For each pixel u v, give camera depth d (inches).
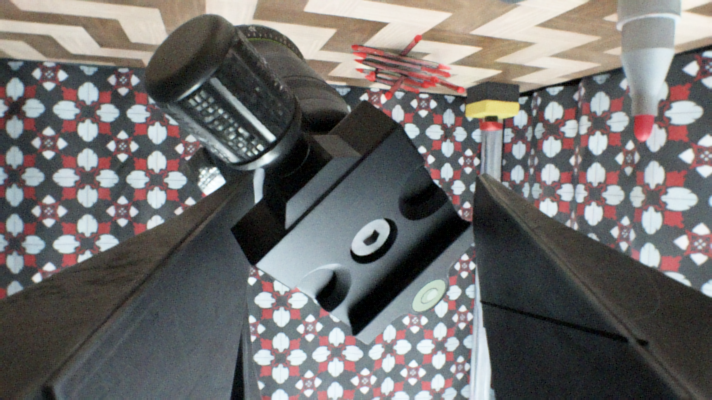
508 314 3.32
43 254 30.01
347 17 19.87
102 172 31.29
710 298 2.18
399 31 21.55
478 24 20.17
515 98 32.30
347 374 36.90
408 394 38.75
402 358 38.52
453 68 28.38
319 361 36.31
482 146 37.97
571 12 18.26
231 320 3.66
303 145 3.12
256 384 7.33
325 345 36.52
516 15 18.88
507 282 3.34
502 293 3.44
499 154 37.34
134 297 2.25
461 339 39.87
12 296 2.22
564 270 2.50
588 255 2.62
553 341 2.62
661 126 24.13
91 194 31.14
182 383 2.79
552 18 19.03
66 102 30.03
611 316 2.09
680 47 22.10
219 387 3.42
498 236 3.52
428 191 4.25
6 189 29.90
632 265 2.50
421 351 38.65
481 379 38.14
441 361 39.09
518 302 3.13
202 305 3.07
